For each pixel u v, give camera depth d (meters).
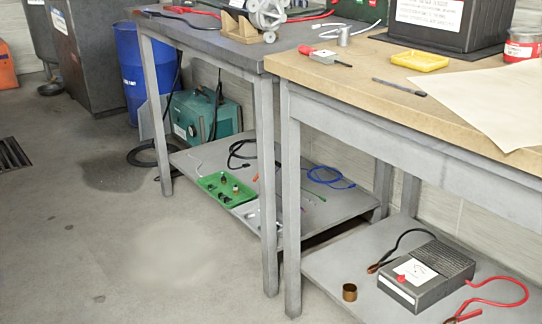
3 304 1.837
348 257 1.683
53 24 3.424
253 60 1.381
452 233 1.845
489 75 1.120
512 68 1.154
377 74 1.162
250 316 1.734
